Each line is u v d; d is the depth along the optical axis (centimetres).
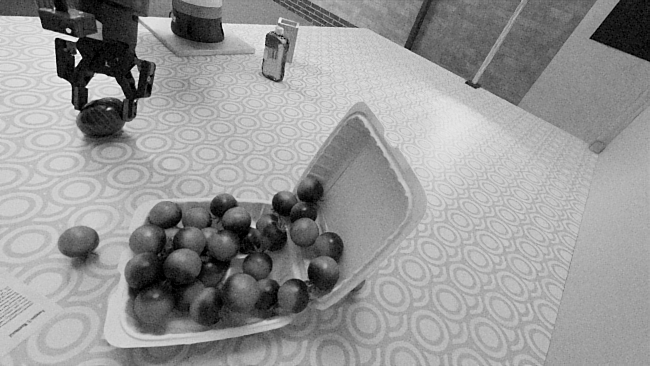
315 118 75.8
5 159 42.4
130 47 46.4
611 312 37.3
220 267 35.5
